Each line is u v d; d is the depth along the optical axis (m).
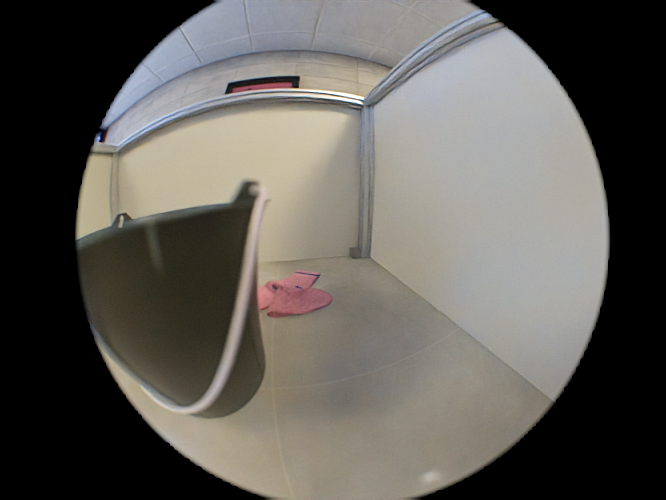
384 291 0.427
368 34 0.646
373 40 0.722
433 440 0.064
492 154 0.175
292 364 0.202
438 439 0.063
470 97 0.169
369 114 0.539
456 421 0.079
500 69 0.072
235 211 0.090
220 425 0.065
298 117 0.499
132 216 0.315
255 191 0.104
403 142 0.408
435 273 0.344
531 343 0.094
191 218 0.057
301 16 0.391
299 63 0.912
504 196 0.171
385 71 1.125
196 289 0.069
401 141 0.416
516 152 0.128
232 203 0.083
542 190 0.100
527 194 0.128
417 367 0.190
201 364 0.067
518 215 0.150
